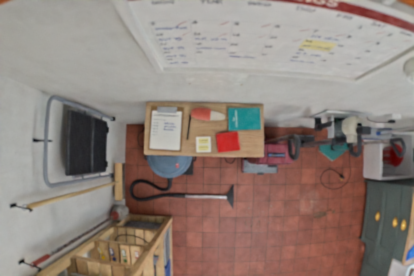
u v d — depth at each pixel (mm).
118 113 1797
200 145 1355
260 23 495
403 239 1588
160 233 1823
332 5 388
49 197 1131
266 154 1776
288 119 1937
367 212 2246
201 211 2405
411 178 2189
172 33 553
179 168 1993
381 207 2006
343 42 534
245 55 682
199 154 1356
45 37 522
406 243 1510
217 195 2382
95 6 425
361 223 2392
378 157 2135
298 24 482
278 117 1856
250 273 2369
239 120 1348
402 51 509
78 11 433
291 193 2414
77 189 1456
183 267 2373
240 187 2418
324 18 441
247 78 934
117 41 603
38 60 668
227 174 2425
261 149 1358
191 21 497
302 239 2387
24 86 910
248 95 1205
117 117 2003
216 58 713
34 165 1013
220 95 1223
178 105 1370
